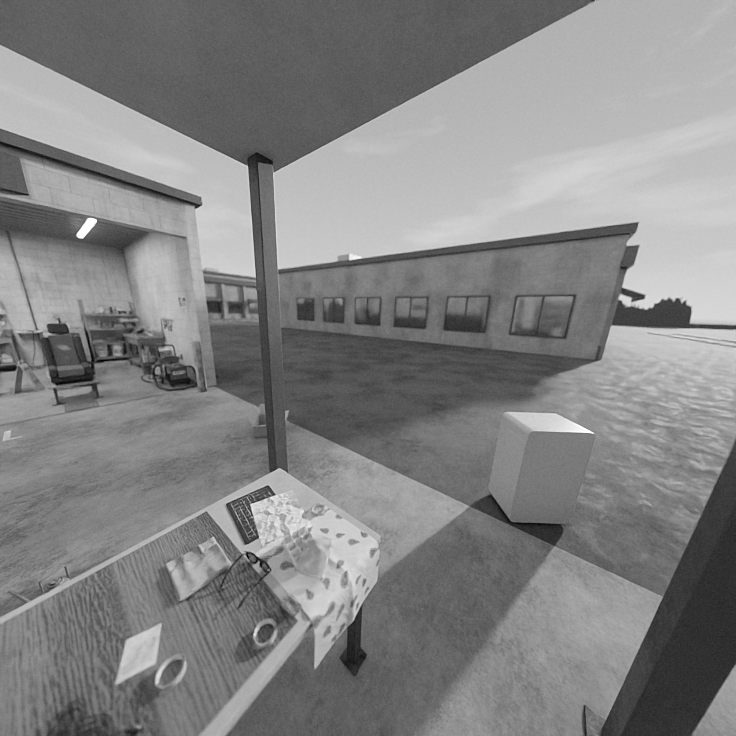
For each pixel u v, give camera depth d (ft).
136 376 20.030
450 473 9.065
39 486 7.773
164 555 3.207
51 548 5.831
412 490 8.130
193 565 3.069
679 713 2.637
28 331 21.305
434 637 4.449
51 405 13.885
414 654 4.219
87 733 1.862
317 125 4.403
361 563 3.221
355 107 3.989
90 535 6.189
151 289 21.736
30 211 15.773
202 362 16.560
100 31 2.996
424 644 4.350
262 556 3.241
